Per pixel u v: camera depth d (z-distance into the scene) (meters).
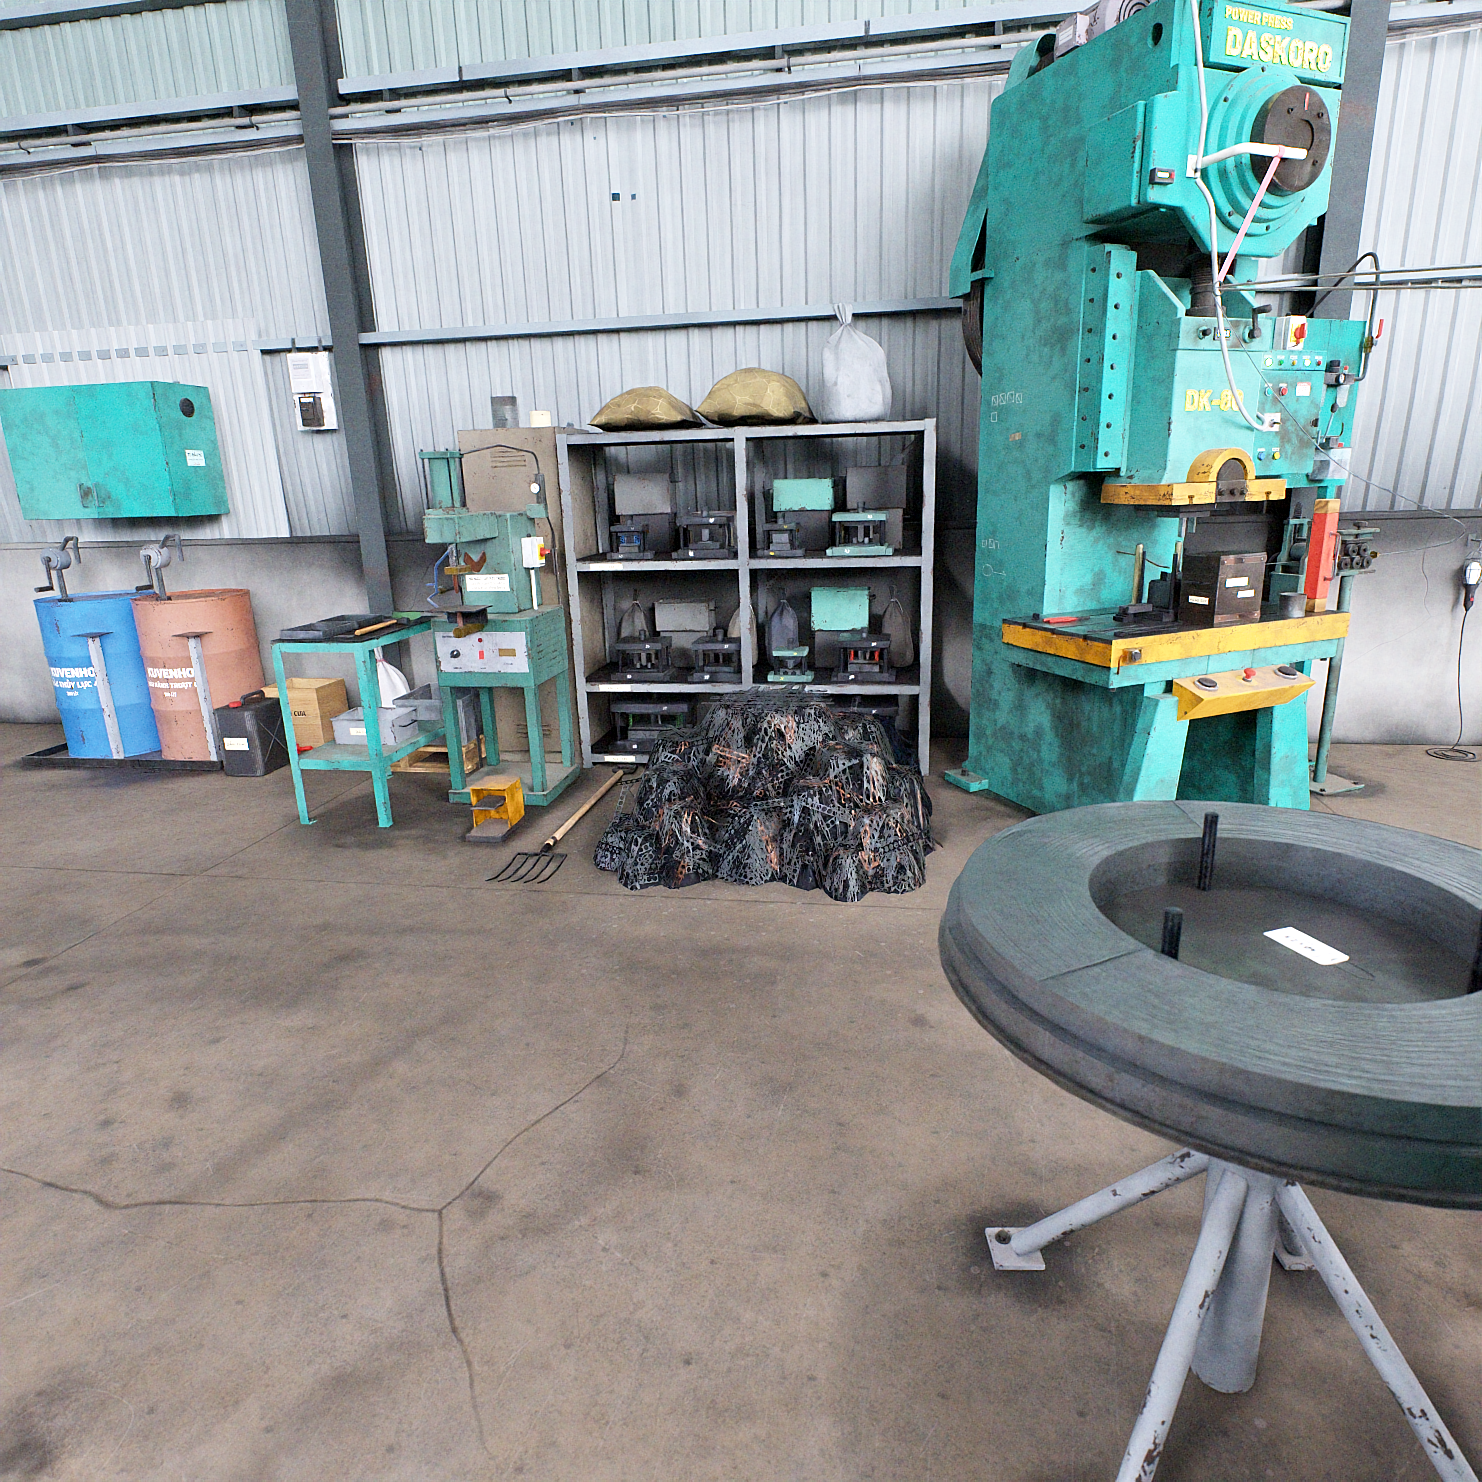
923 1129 2.113
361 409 5.115
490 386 5.188
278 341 5.209
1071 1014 1.077
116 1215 1.938
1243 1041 0.990
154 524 5.655
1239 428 3.424
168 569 5.707
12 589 5.932
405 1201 1.950
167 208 5.226
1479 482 4.540
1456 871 1.376
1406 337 4.406
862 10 4.408
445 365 5.200
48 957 3.034
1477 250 4.270
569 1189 1.968
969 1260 1.760
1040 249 3.567
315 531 5.624
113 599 5.135
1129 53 3.074
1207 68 2.947
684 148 4.692
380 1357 1.602
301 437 5.457
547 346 5.080
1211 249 3.026
